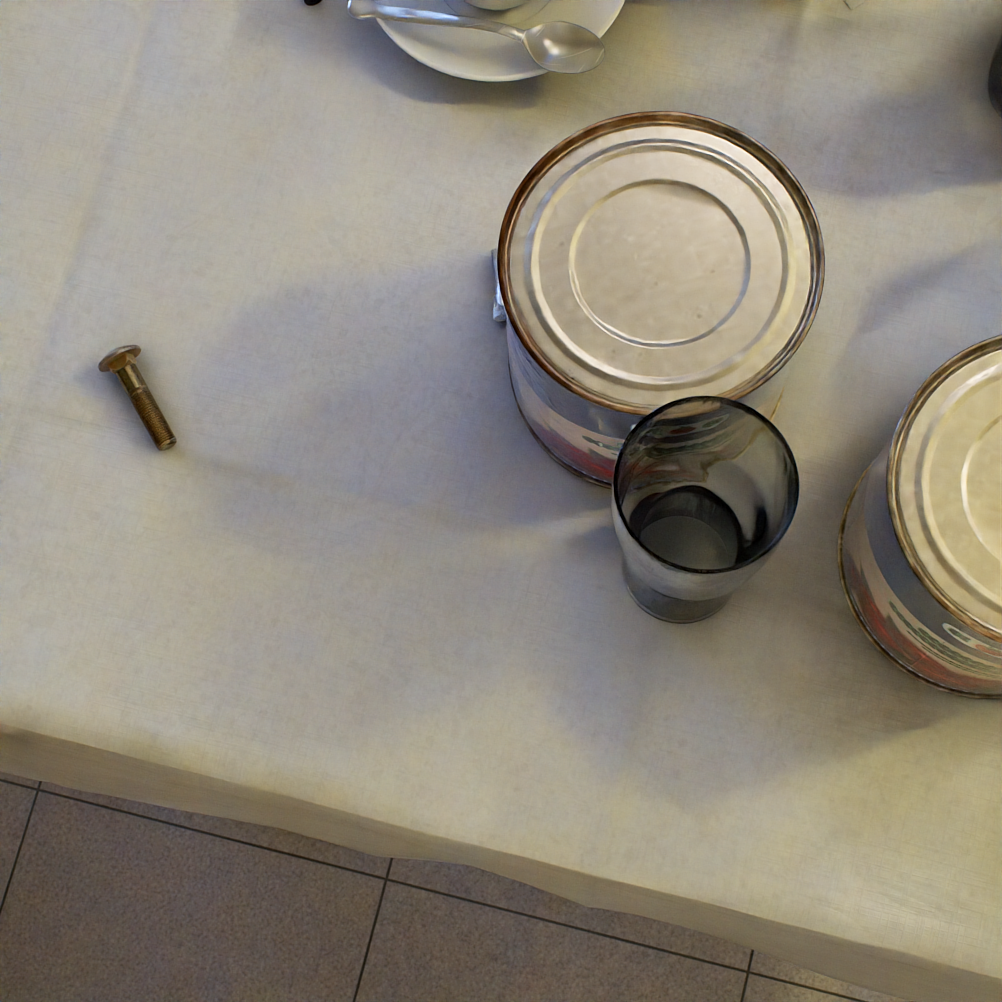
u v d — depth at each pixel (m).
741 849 0.805
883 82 0.895
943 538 0.703
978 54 0.897
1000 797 0.807
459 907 1.536
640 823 0.809
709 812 0.810
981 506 0.706
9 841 1.563
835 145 0.887
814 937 0.804
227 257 0.884
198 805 0.992
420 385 0.864
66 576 0.847
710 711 0.821
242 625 0.838
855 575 0.802
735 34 0.904
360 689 0.829
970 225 0.875
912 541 0.703
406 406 0.861
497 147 0.893
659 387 0.721
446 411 0.860
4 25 0.919
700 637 0.829
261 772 0.822
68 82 0.910
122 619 0.841
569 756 0.818
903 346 0.861
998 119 0.888
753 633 0.829
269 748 0.824
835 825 0.806
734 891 0.802
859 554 0.785
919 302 0.866
